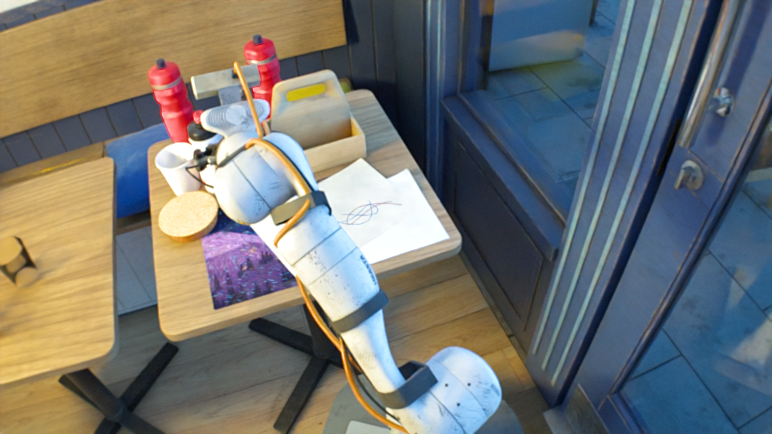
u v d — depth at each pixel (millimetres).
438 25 1568
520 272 1573
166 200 1188
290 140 571
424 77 1814
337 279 550
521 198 1396
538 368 1579
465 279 1927
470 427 552
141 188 1516
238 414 1595
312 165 1214
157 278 1033
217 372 1698
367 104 1410
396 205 1146
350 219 1123
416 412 540
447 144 1860
